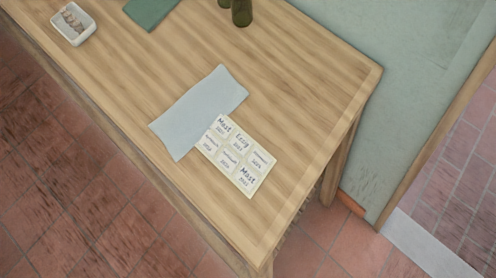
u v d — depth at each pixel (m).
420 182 1.869
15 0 1.285
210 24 1.206
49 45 1.197
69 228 1.853
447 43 0.920
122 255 1.784
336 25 1.148
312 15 1.197
